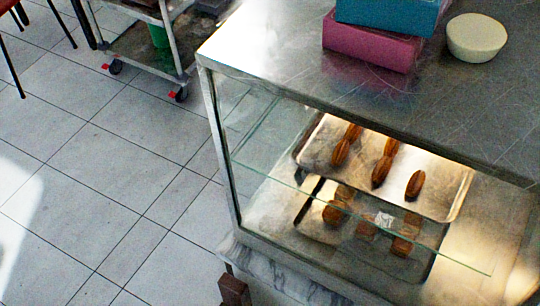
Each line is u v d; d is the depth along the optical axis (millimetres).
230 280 1052
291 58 652
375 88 611
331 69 635
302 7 713
